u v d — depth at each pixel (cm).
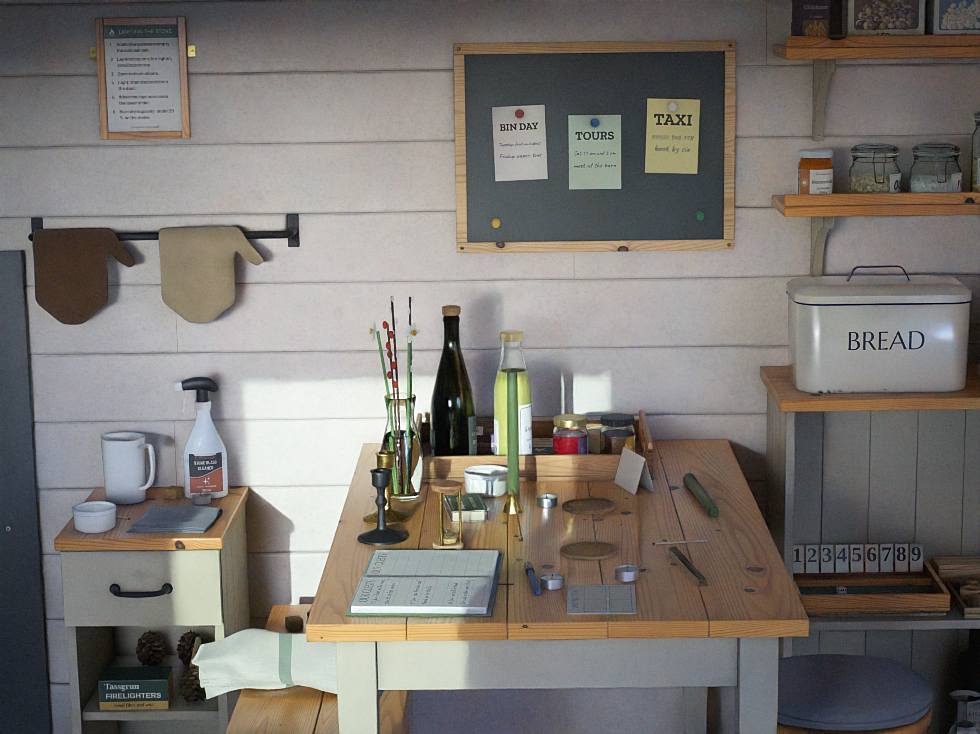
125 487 413.6
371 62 412.1
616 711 437.8
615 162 414.5
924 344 392.5
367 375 424.3
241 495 420.7
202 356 423.8
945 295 390.2
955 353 393.0
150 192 417.4
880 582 417.5
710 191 415.5
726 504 373.3
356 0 409.9
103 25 409.7
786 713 346.0
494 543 350.2
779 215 417.2
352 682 314.0
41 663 433.8
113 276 420.8
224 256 410.6
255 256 410.8
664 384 424.1
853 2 398.3
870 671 360.1
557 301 421.0
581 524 361.3
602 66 411.0
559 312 421.4
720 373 423.6
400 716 354.3
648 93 411.9
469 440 395.7
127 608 393.5
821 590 415.1
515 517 366.6
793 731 345.8
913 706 345.7
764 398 424.5
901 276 404.7
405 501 378.6
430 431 397.9
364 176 416.5
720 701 437.1
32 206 418.2
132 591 392.9
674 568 334.2
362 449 420.0
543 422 420.7
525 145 414.0
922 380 393.9
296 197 417.4
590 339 422.5
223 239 410.2
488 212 416.8
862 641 433.1
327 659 363.7
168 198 417.6
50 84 413.6
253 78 413.0
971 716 425.5
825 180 400.1
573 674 314.7
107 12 410.6
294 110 414.1
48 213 418.4
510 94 412.2
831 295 390.6
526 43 409.6
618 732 438.7
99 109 412.8
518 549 346.4
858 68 411.5
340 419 426.5
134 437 419.6
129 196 417.6
